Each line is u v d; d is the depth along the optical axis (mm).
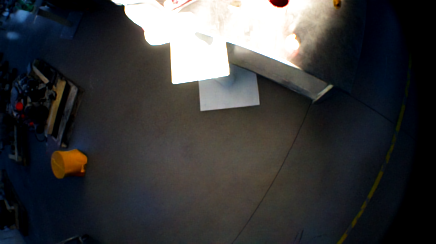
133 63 2346
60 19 2723
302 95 1628
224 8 1009
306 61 838
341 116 1469
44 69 3222
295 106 1649
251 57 1649
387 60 1251
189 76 1246
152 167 2161
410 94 1117
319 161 1529
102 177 2449
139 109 2267
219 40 1185
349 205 1354
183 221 1987
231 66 1884
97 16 2716
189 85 2051
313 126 1574
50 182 2990
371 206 1242
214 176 1897
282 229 1596
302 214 1539
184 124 2047
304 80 1468
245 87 1824
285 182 1637
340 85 767
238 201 1789
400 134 1169
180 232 1991
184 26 862
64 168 2210
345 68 756
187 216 1973
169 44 2172
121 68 2415
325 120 1532
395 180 1148
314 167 1543
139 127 2253
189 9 1090
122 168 2321
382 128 1274
